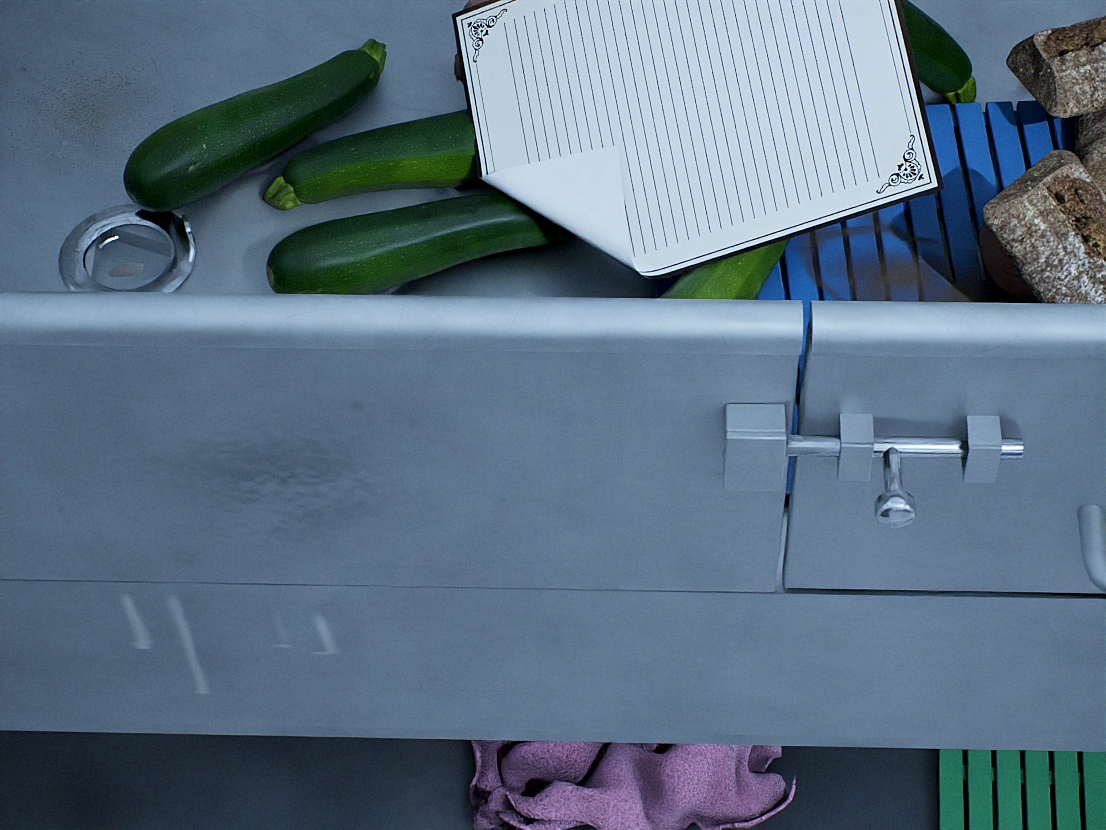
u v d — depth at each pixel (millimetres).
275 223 1462
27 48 1558
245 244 1453
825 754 1663
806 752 1664
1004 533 1079
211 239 1456
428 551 1108
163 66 1546
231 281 1435
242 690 1222
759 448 998
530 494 1066
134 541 1109
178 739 1681
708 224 1362
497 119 1438
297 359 990
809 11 1364
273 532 1099
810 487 1054
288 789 1655
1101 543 1046
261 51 1552
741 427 996
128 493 1076
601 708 1225
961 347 960
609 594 1133
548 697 1217
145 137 1508
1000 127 1478
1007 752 1643
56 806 1651
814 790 1646
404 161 1444
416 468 1052
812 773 1654
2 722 1322
